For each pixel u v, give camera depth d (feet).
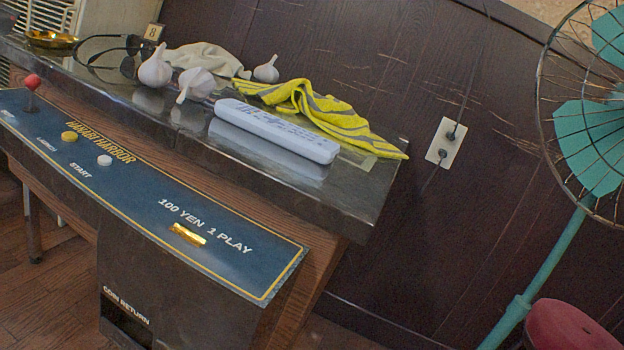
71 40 2.206
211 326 1.217
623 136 1.168
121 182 1.443
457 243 3.056
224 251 1.301
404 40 2.763
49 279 2.704
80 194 1.294
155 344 1.386
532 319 2.338
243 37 3.211
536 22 2.305
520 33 2.416
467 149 2.829
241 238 1.413
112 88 1.634
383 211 3.217
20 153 1.425
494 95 2.637
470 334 3.226
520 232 2.818
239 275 1.212
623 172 1.200
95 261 3.188
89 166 1.449
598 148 1.229
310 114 2.121
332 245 1.487
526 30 2.356
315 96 2.441
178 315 1.265
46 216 3.391
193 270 1.167
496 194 2.831
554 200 2.649
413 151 2.991
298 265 1.411
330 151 1.547
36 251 2.732
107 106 1.550
